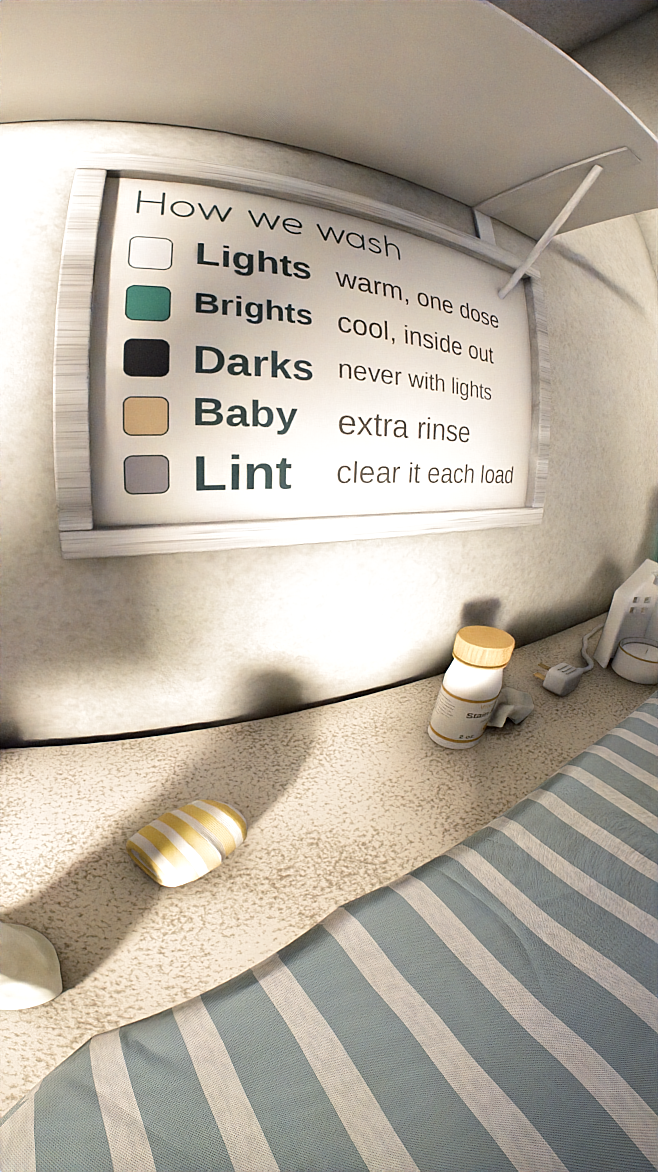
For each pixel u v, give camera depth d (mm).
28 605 251
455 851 85
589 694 288
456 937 50
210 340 239
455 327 291
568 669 300
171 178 200
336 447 280
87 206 187
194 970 90
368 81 131
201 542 255
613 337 384
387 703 321
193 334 236
